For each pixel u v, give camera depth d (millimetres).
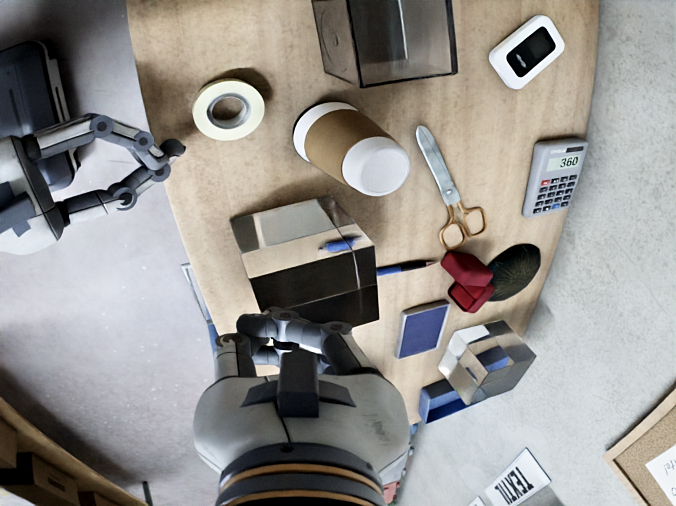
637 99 382
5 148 199
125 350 1679
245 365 214
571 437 650
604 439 559
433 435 1377
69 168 969
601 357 559
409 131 400
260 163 372
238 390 169
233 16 279
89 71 982
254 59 309
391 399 174
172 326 1684
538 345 719
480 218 509
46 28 836
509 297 626
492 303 638
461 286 554
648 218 427
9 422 1388
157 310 1607
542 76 404
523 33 350
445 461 1322
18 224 214
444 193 454
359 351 219
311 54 322
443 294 577
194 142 338
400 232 479
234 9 276
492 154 452
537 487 769
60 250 1295
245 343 238
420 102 383
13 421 1392
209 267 423
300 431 141
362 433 148
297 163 384
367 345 593
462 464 1182
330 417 150
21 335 1432
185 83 303
